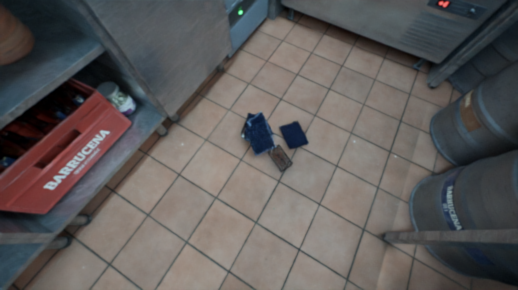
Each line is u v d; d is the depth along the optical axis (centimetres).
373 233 85.6
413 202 89.0
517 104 72.1
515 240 42.2
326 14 120.9
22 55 51.9
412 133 105.7
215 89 114.1
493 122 79.2
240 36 117.1
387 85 118.3
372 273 79.7
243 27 115.3
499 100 77.0
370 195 92.1
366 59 126.4
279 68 121.6
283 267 79.7
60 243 77.5
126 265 78.8
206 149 99.3
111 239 82.3
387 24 109.3
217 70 118.7
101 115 71.9
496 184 59.2
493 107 78.8
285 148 100.5
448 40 102.0
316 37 133.4
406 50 114.7
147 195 89.7
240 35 116.0
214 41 92.3
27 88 50.0
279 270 79.3
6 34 48.2
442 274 80.5
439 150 101.1
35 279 76.7
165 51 71.2
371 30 115.5
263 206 89.0
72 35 57.7
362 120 108.2
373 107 111.8
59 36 57.4
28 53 53.8
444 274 80.4
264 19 139.5
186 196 89.9
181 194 90.2
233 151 99.2
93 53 56.2
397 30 109.2
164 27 66.5
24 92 49.5
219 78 117.3
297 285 77.5
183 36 75.1
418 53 112.9
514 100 72.8
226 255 80.9
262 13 126.7
